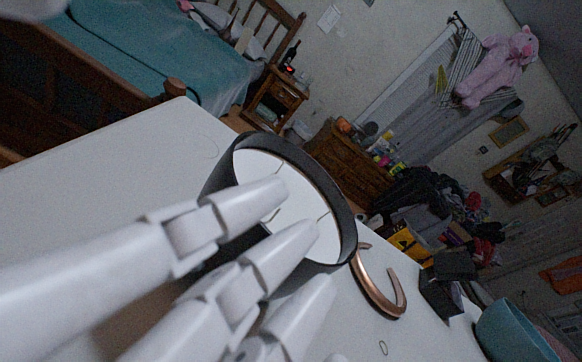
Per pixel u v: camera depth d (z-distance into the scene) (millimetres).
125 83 589
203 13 1689
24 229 179
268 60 2339
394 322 415
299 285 177
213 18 1706
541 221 3149
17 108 650
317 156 2374
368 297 414
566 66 1936
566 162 2651
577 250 3356
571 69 1919
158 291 210
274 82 1991
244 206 61
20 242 173
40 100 695
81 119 719
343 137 2212
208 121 455
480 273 2585
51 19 661
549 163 2678
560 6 1550
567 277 3199
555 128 2346
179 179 311
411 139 2570
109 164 260
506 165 2668
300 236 74
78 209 212
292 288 179
